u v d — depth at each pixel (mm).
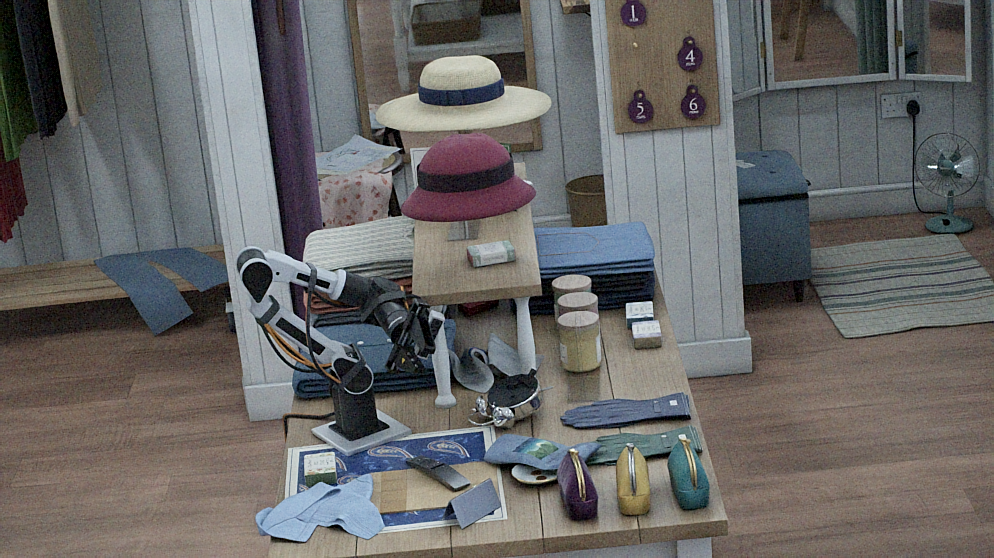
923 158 6795
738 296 5834
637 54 5521
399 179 7003
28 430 6035
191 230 7054
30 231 7035
